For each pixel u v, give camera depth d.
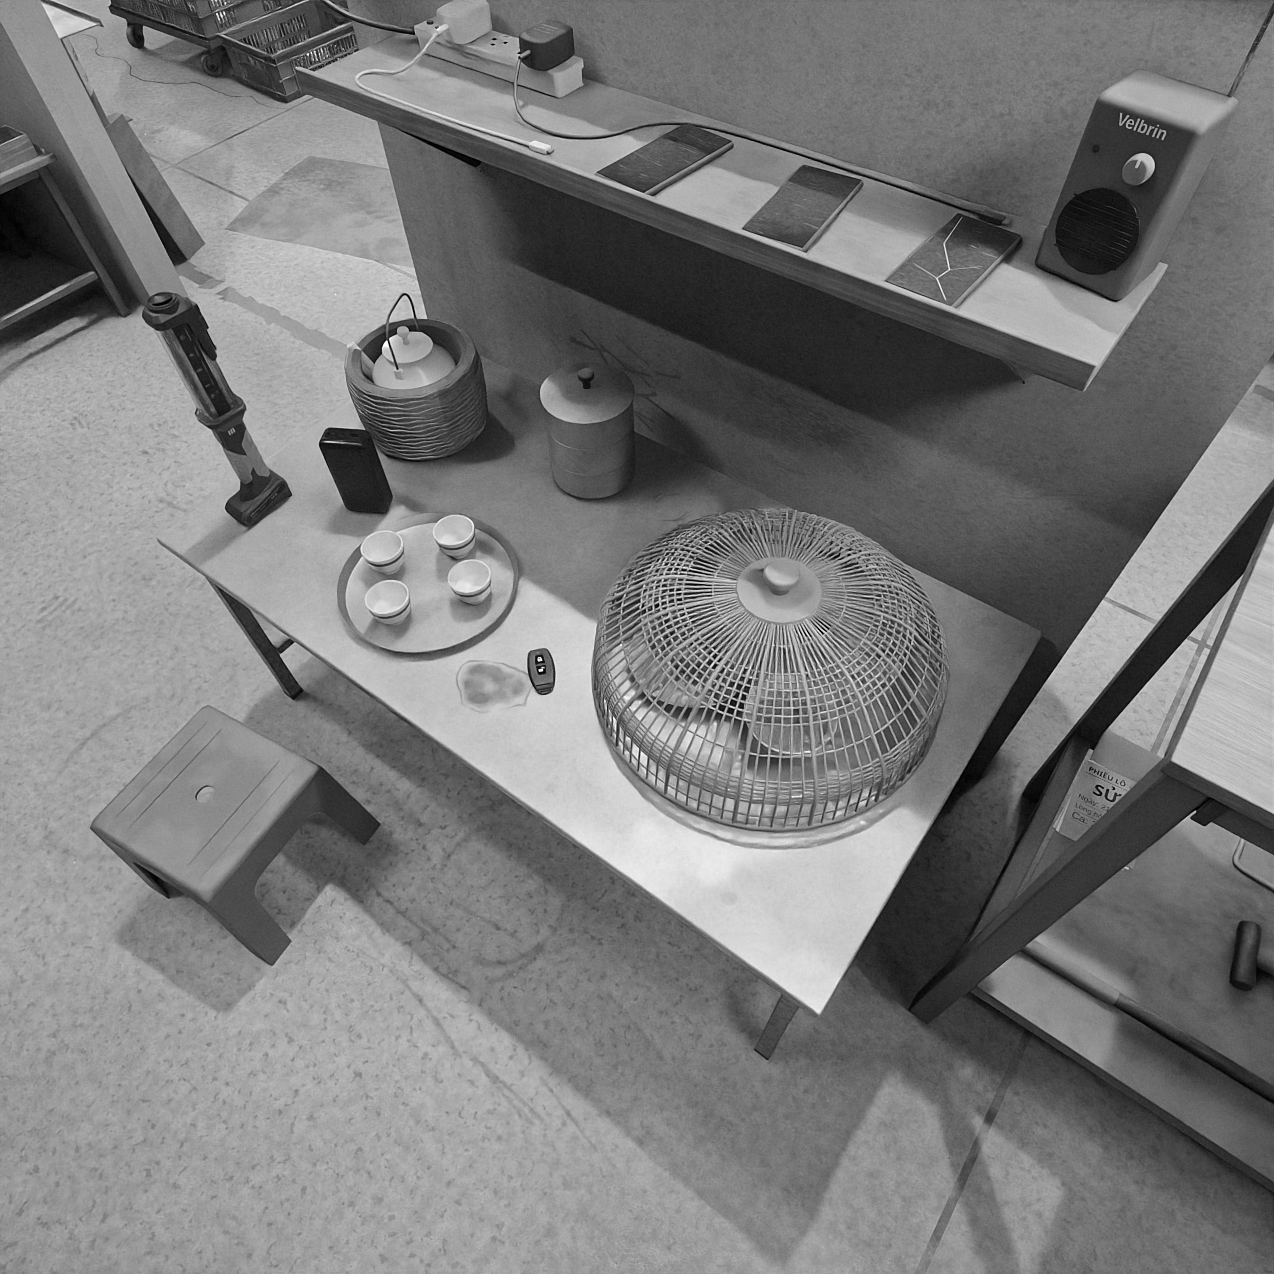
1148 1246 1.153
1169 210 0.700
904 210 0.861
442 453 1.368
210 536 1.294
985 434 1.049
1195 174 0.694
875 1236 1.163
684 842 1.006
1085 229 0.742
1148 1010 1.081
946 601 1.206
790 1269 1.144
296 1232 1.174
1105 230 0.731
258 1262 1.155
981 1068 1.280
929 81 0.821
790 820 1.020
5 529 1.936
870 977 1.357
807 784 1.047
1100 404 0.935
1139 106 0.666
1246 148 0.711
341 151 2.932
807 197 0.861
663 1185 1.200
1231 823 0.642
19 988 1.363
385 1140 1.236
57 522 1.947
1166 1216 1.172
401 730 1.625
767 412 1.244
